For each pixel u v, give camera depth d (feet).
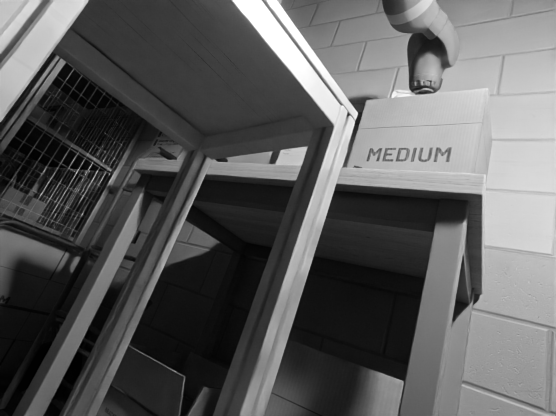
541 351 3.031
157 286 5.438
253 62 1.586
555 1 4.547
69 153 7.057
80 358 4.997
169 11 1.471
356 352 3.693
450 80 4.717
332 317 3.979
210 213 3.976
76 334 2.915
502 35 4.671
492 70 4.497
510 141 3.974
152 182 3.324
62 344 2.836
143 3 1.480
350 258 3.747
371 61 5.559
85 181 7.967
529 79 4.214
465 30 4.989
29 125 6.260
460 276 2.576
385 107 3.502
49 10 0.778
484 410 3.022
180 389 2.604
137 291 2.064
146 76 1.983
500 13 4.849
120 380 3.065
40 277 5.000
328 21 6.553
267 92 1.753
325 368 2.266
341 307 3.984
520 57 4.402
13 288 4.741
